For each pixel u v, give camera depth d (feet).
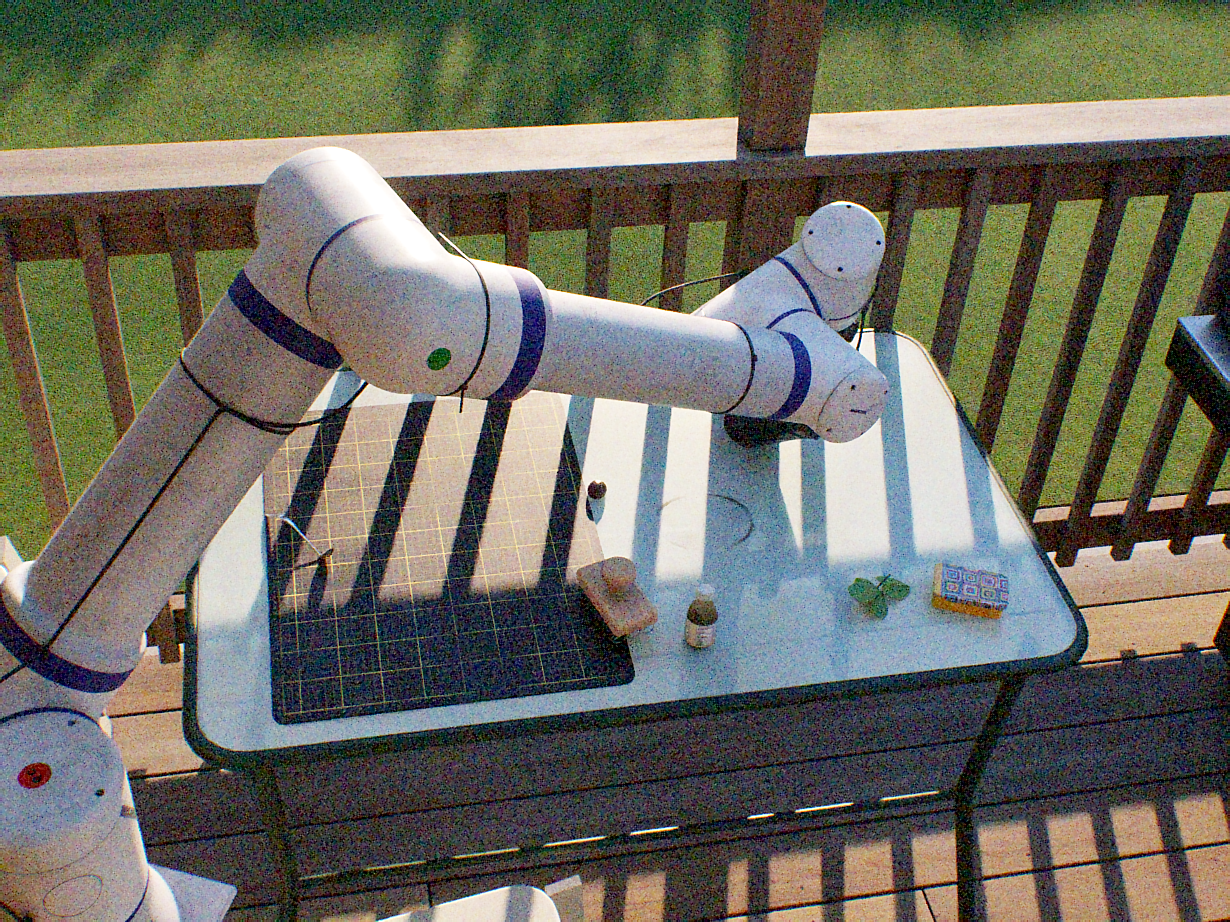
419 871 7.009
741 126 7.891
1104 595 10.374
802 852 8.644
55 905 4.745
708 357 5.211
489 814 8.714
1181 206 8.532
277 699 6.215
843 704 9.498
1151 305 8.950
